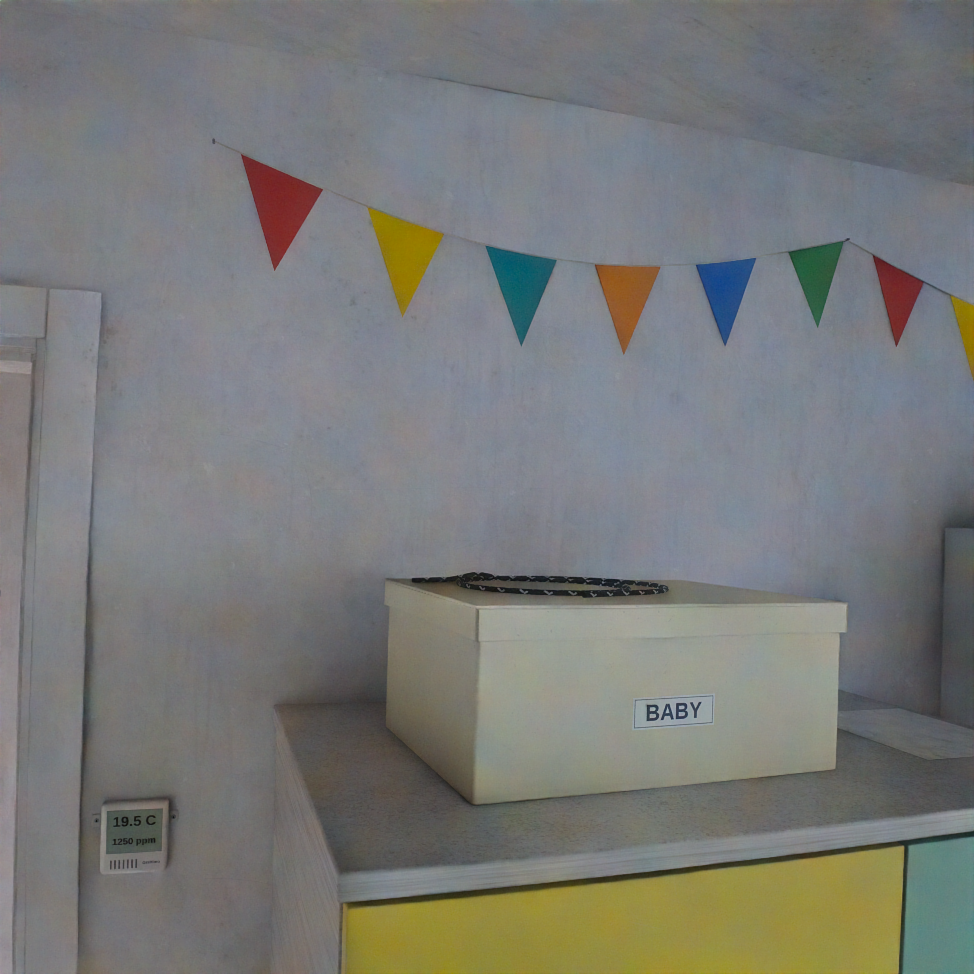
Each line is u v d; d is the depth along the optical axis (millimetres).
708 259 1374
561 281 1296
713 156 1381
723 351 1379
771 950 712
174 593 1122
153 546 1116
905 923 756
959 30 1058
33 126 1079
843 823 737
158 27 1119
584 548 1299
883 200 1484
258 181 1159
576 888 660
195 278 1138
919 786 847
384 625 1206
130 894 1098
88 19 1100
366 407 1204
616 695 811
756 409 1396
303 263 1181
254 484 1156
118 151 1110
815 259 1431
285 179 1170
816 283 1430
